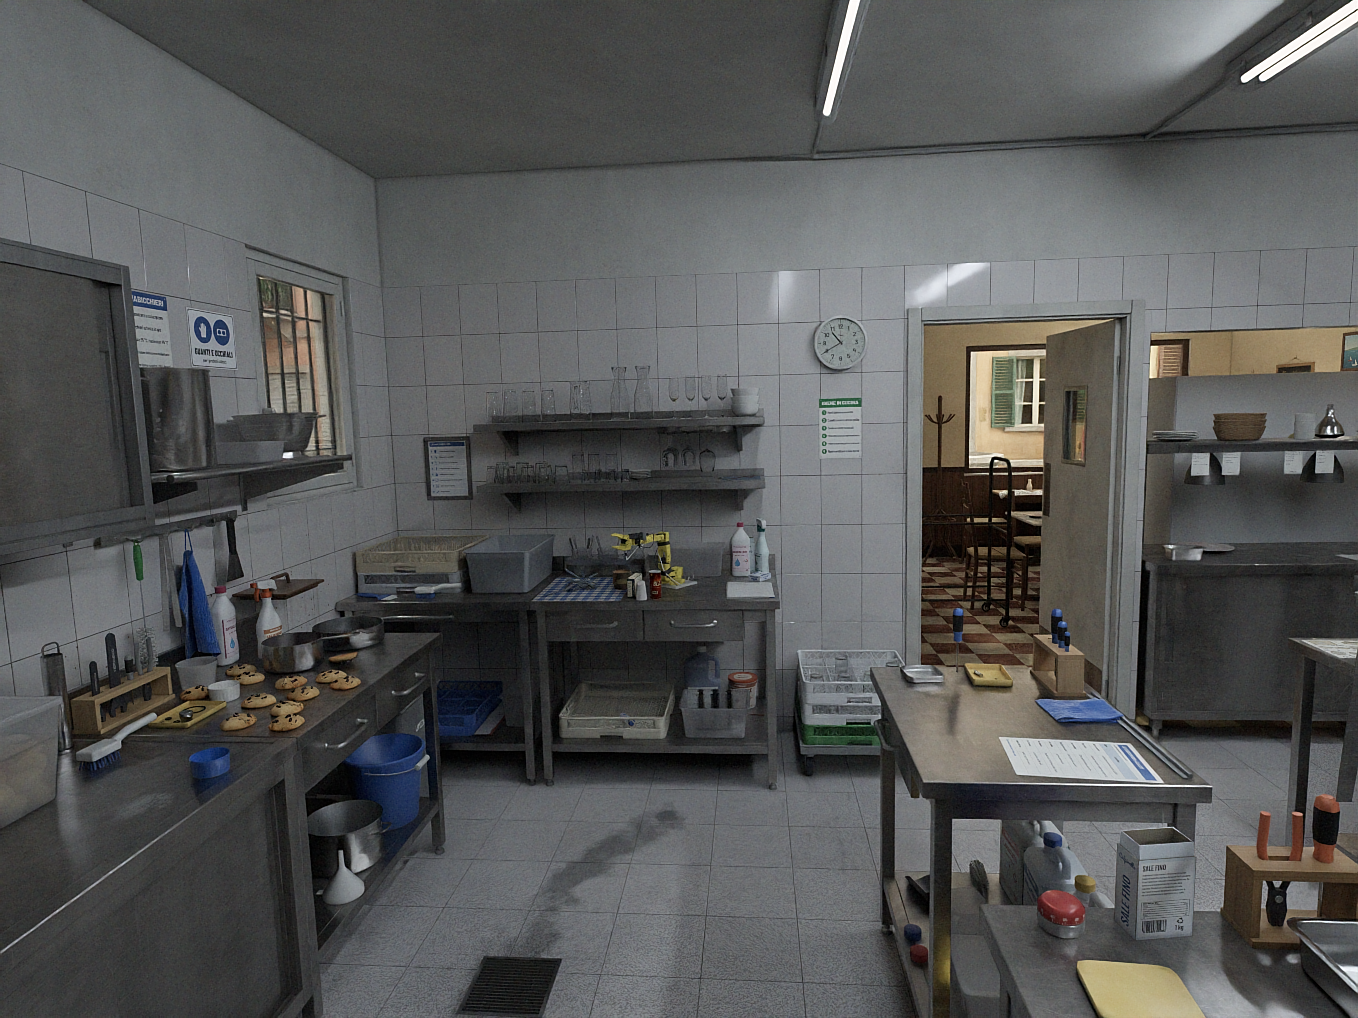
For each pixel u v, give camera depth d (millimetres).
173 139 2685
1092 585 4246
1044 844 2253
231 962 1899
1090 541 4262
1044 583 4948
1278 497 4405
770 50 2766
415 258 4150
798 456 4089
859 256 3948
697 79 2992
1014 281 3896
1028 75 3037
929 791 1772
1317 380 4318
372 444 4058
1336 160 3705
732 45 2721
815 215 3944
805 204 3942
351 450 3915
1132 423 3907
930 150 3831
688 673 4058
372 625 3100
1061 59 2902
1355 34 2764
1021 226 3863
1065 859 2135
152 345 2573
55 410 1803
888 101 3259
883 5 2476
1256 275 3794
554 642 4257
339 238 3762
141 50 2549
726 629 3547
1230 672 3907
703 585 3814
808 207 3943
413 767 2935
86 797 1811
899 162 3880
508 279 4119
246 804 1917
